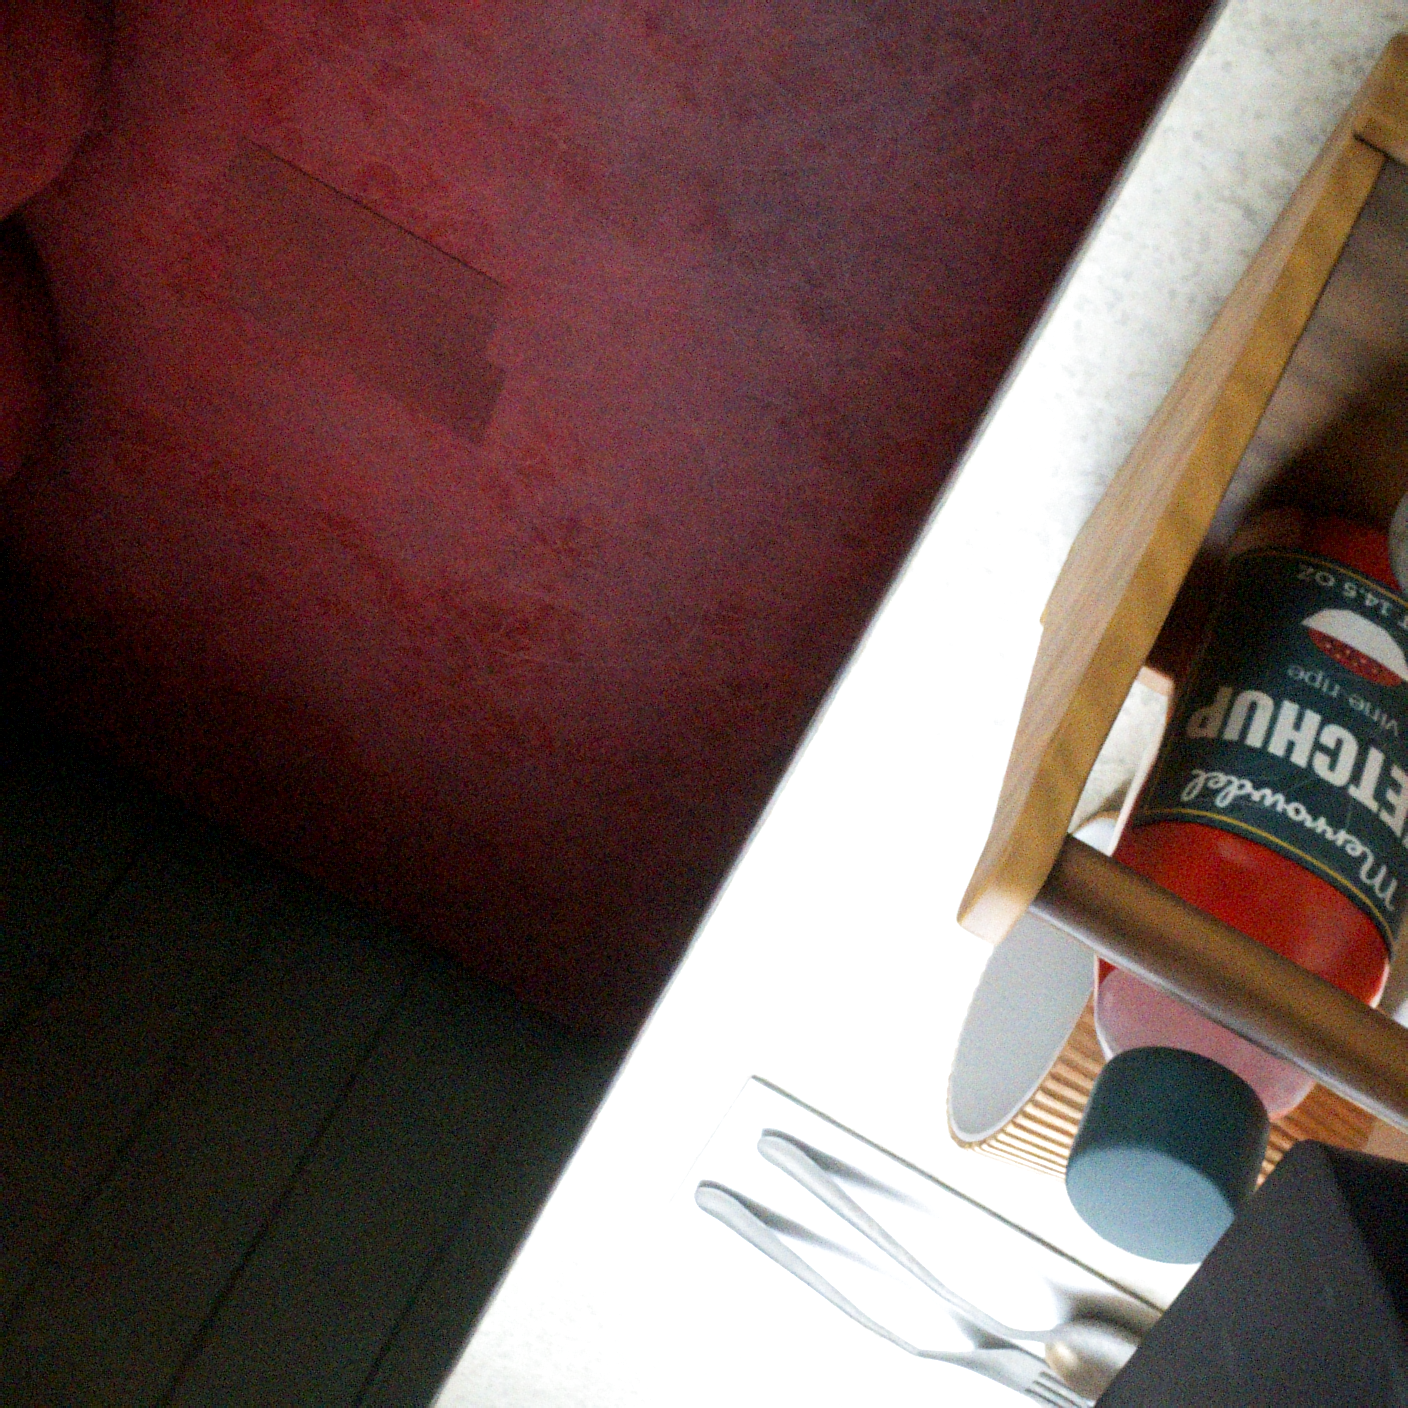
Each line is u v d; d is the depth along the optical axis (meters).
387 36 1.061
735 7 0.988
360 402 1.204
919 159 1.006
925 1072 0.886
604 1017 1.469
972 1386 1.000
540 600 1.244
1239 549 0.650
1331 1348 0.089
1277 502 0.665
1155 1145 0.529
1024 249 1.024
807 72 0.996
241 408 1.237
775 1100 0.925
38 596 1.396
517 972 1.459
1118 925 0.515
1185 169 0.622
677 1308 1.046
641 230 1.075
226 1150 1.441
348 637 1.316
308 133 1.110
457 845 1.396
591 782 1.323
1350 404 0.637
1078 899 0.515
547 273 1.110
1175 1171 0.531
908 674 0.766
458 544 1.241
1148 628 0.530
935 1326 0.979
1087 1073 0.707
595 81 1.035
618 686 1.267
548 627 1.254
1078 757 0.521
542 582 1.235
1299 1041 0.515
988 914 0.514
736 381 1.111
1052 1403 0.983
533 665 1.276
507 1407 1.155
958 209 1.016
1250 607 0.627
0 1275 1.361
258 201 1.146
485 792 1.355
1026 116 0.978
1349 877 0.578
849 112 1.002
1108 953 0.519
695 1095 0.946
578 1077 1.538
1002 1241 0.928
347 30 1.066
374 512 1.249
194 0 1.087
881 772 0.798
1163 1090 0.538
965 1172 0.914
